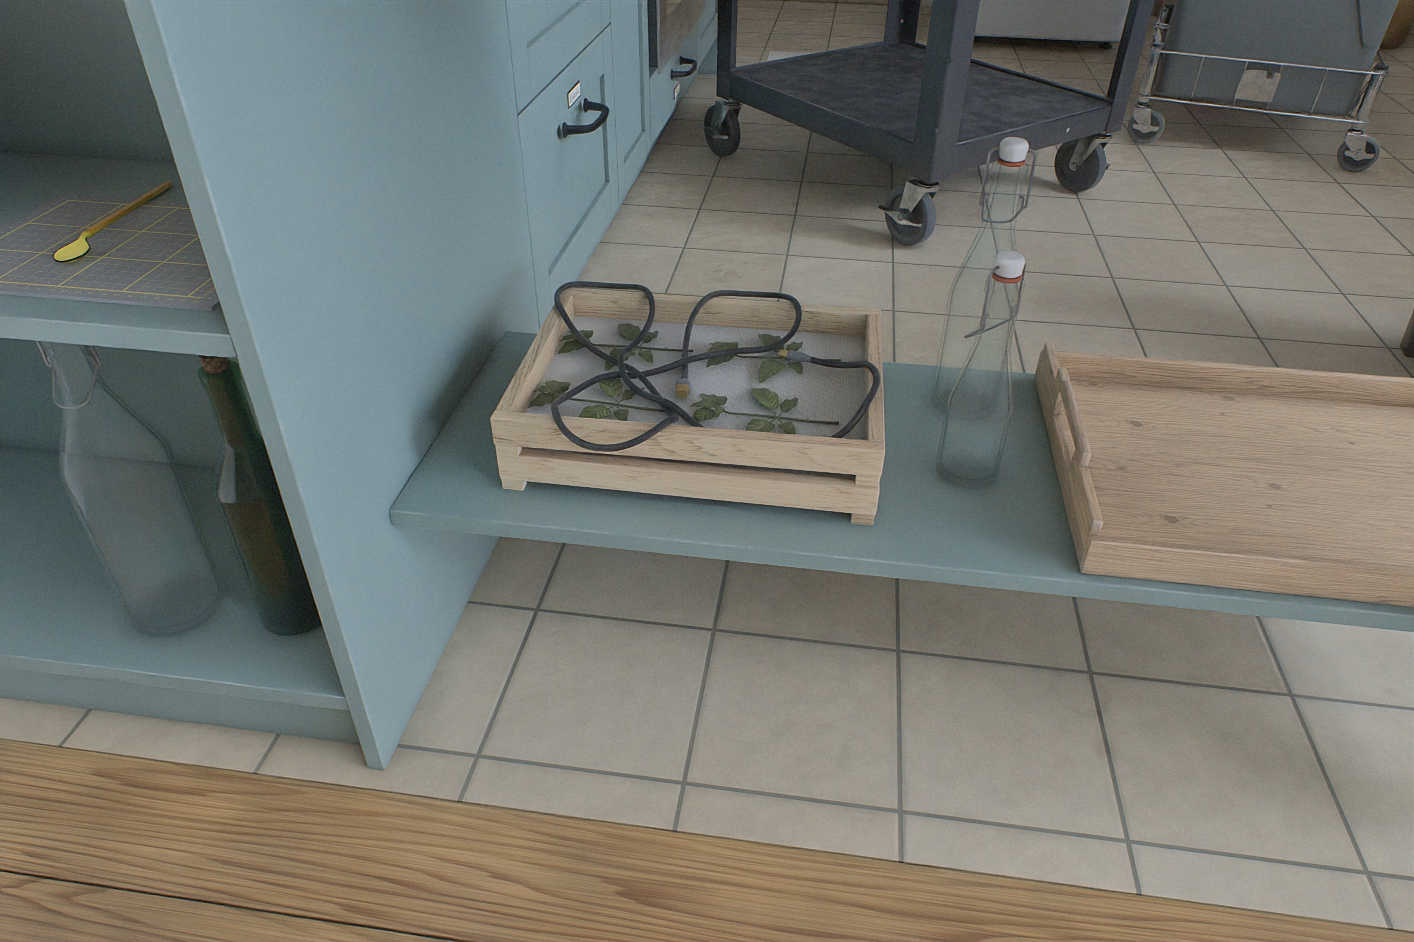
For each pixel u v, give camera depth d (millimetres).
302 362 706
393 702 923
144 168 900
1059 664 1035
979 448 957
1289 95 2238
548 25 1280
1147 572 801
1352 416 998
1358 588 780
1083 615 1094
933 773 924
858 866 846
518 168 1131
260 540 1034
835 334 1029
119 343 666
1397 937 800
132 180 875
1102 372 1041
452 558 1040
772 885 831
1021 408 1016
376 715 888
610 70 1594
